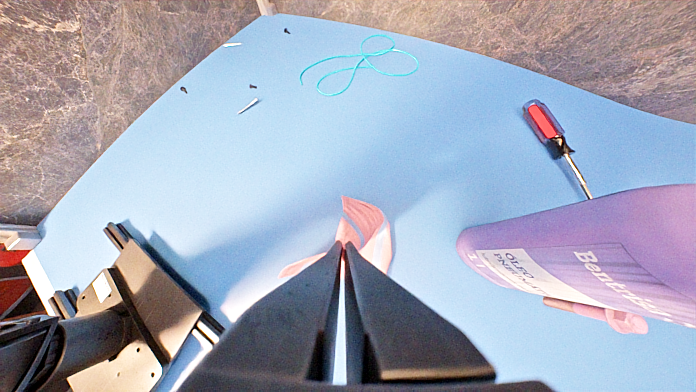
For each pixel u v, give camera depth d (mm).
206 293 226
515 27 306
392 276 220
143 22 312
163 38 354
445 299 206
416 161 281
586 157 262
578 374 162
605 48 259
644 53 241
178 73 416
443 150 285
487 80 344
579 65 297
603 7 228
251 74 402
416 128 306
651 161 251
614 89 293
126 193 299
